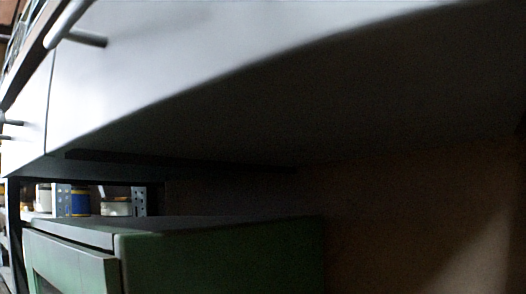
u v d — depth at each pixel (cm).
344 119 25.8
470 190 48.2
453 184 50.4
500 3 7.3
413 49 13.0
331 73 16.0
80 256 32.3
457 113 24.7
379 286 56.8
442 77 16.3
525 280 38.9
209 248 38.9
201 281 37.1
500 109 23.4
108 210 94.1
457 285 47.2
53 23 35.0
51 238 41.8
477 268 45.4
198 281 36.8
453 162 50.7
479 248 45.8
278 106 21.5
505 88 17.7
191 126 25.6
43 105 32.2
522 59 12.8
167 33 16.6
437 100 20.9
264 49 12.4
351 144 38.6
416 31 9.8
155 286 32.3
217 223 47.6
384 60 14.3
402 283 54.0
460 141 41.2
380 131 31.4
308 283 54.1
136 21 19.1
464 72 15.4
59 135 26.8
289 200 71.5
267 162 52.0
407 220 55.1
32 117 35.9
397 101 21.1
